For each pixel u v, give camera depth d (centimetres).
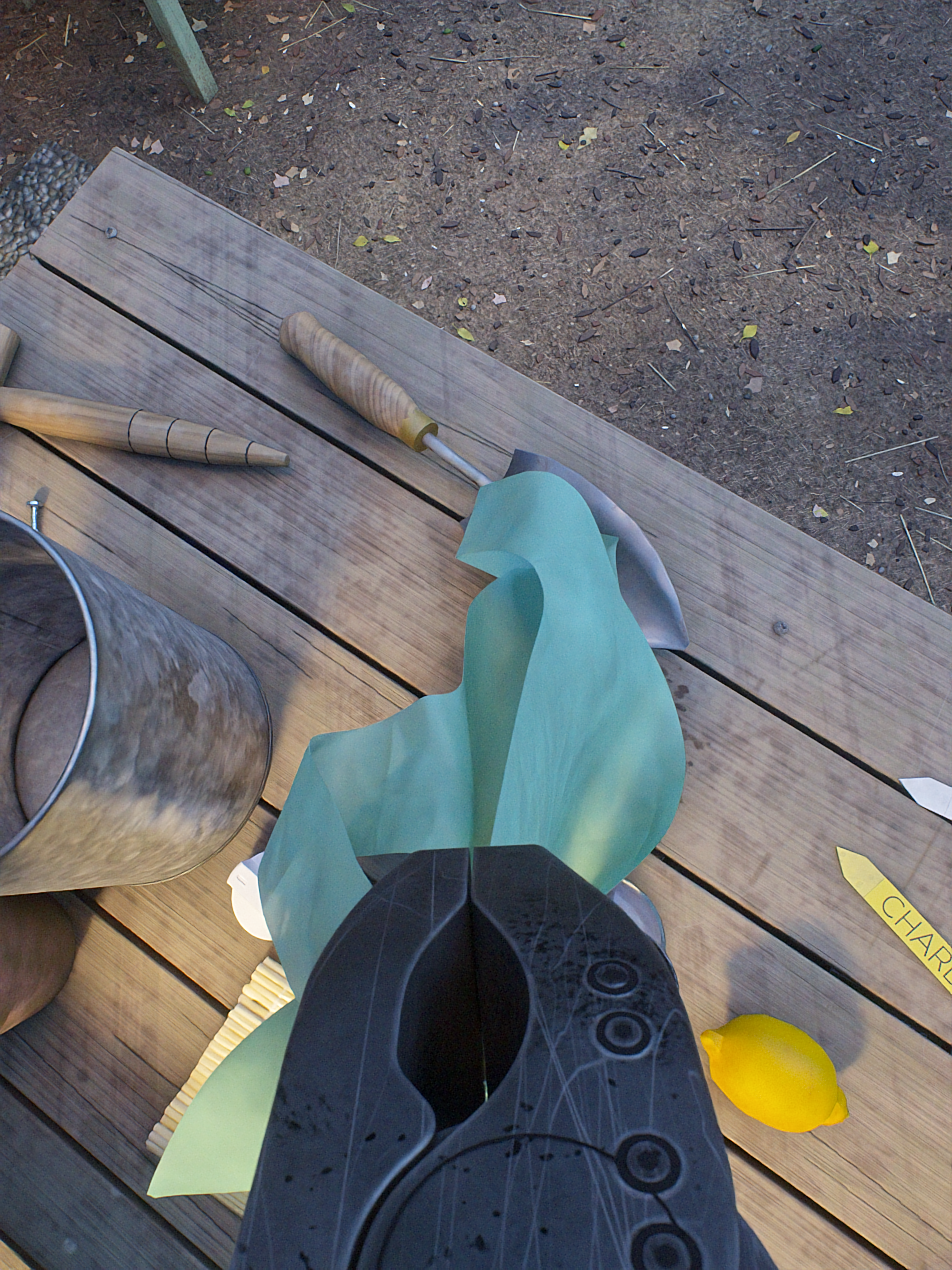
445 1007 17.0
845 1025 46.5
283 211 163.0
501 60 165.7
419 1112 12.5
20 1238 48.1
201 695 43.1
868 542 138.9
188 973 50.4
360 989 14.7
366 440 56.6
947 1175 44.5
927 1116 45.2
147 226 61.8
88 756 33.3
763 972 47.4
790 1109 41.8
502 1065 17.9
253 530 55.9
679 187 156.1
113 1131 48.9
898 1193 44.6
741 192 154.6
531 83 163.9
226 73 171.3
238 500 56.5
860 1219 44.5
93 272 61.4
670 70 161.6
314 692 53.3
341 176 163.5
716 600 52.1
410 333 58.0
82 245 62.0
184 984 50.3
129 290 60.8
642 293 152.2
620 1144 11.8
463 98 164.6
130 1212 47.8
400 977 14.9
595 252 154.9
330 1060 13.4
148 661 37.9
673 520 53.4
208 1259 47.6
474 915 17.4
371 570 54.6
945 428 141.7
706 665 51.4
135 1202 48.1
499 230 157.7
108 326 60.3
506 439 55.6
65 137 171.7
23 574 45.0
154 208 62.1
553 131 161.1
